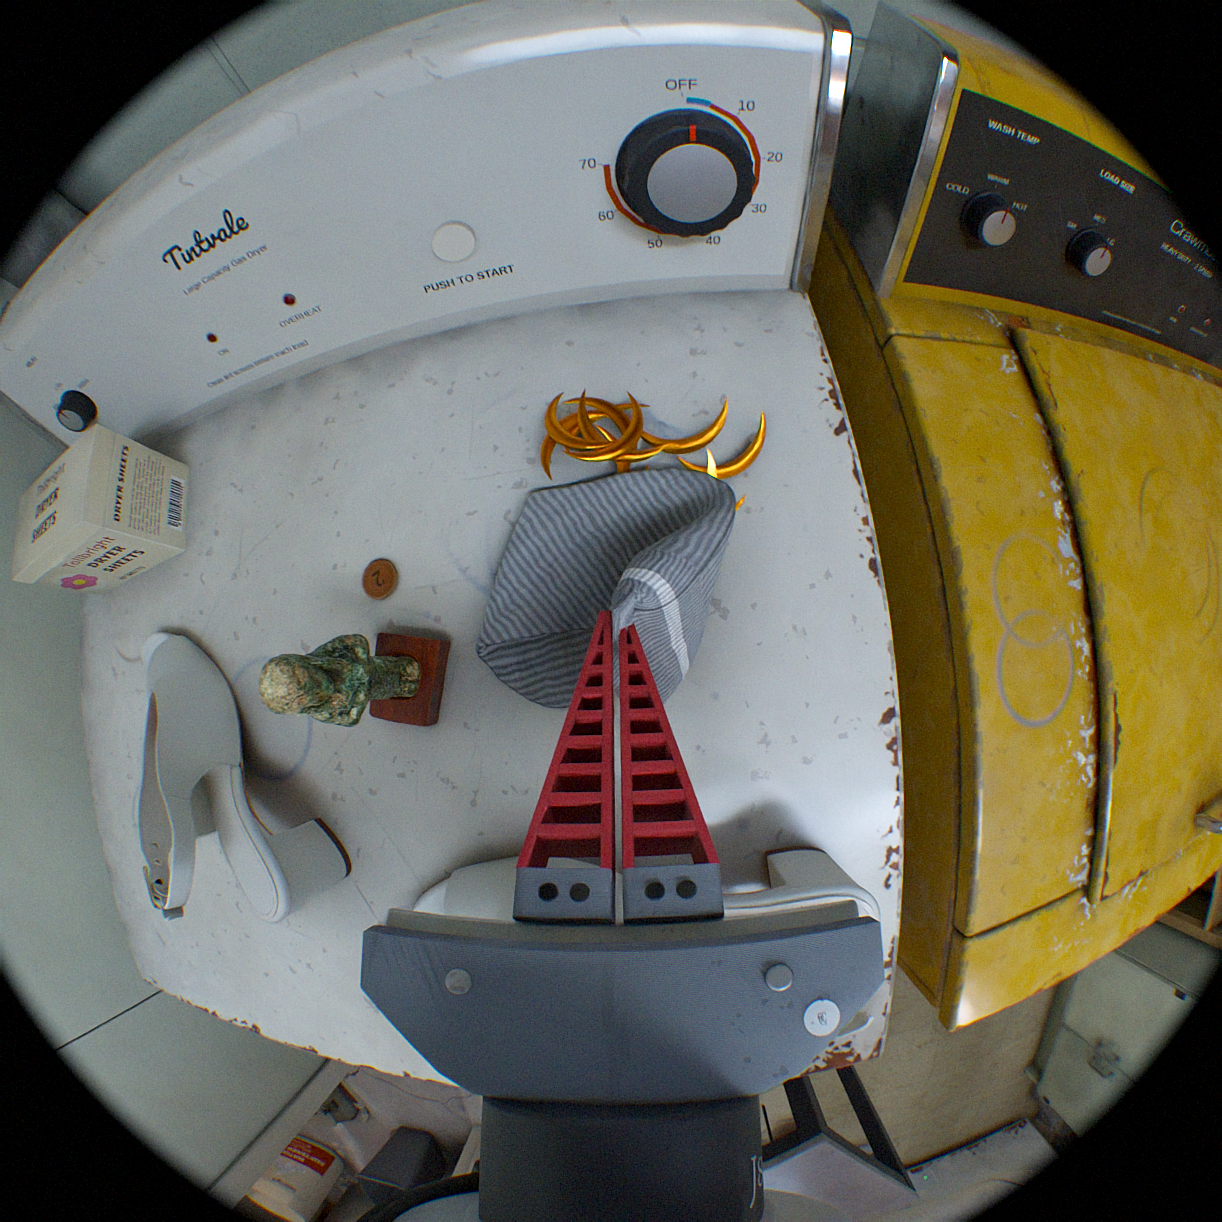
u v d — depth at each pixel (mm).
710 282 268
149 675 242
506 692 258
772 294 270
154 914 263
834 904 94
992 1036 931
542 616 243
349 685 185
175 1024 301
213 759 221
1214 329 179
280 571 278
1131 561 217
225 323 232
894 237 219
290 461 286
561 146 177
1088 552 225
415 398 281
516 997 78
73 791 290
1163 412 222
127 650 287
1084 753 223
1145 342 236
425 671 247
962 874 236
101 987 231
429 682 246
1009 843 223
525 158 182
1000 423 250
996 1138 777
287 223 184
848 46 109
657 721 137
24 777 232
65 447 264
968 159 154
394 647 249
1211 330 182
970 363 255
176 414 289
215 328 232
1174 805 193
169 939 260
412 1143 965
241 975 252
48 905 213
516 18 113
